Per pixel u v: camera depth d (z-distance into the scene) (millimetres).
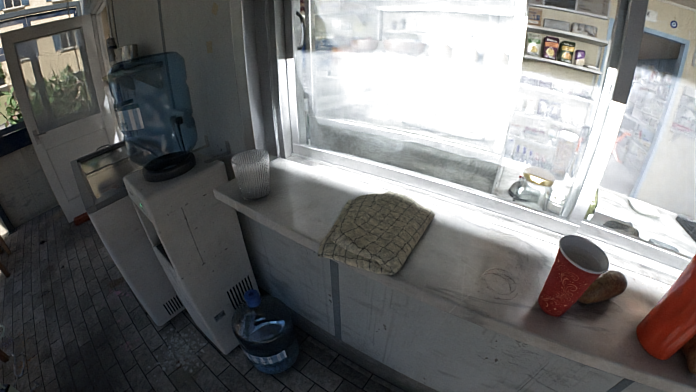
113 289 1483
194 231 899
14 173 1862
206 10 741
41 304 1233
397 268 407
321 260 959
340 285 963
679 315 200
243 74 648
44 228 2001
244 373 1139
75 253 1740
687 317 189
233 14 574
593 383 516
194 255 922
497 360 692
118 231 977
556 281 308
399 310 840
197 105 1015
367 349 1083
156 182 800
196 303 975
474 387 808
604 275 317
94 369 980
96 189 1422
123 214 984
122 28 1251
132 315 1334
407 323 848
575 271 275
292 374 1158
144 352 1143
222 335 1142
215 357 1194
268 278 1313
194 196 864
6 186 1800
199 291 977
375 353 1062
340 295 995
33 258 1602
